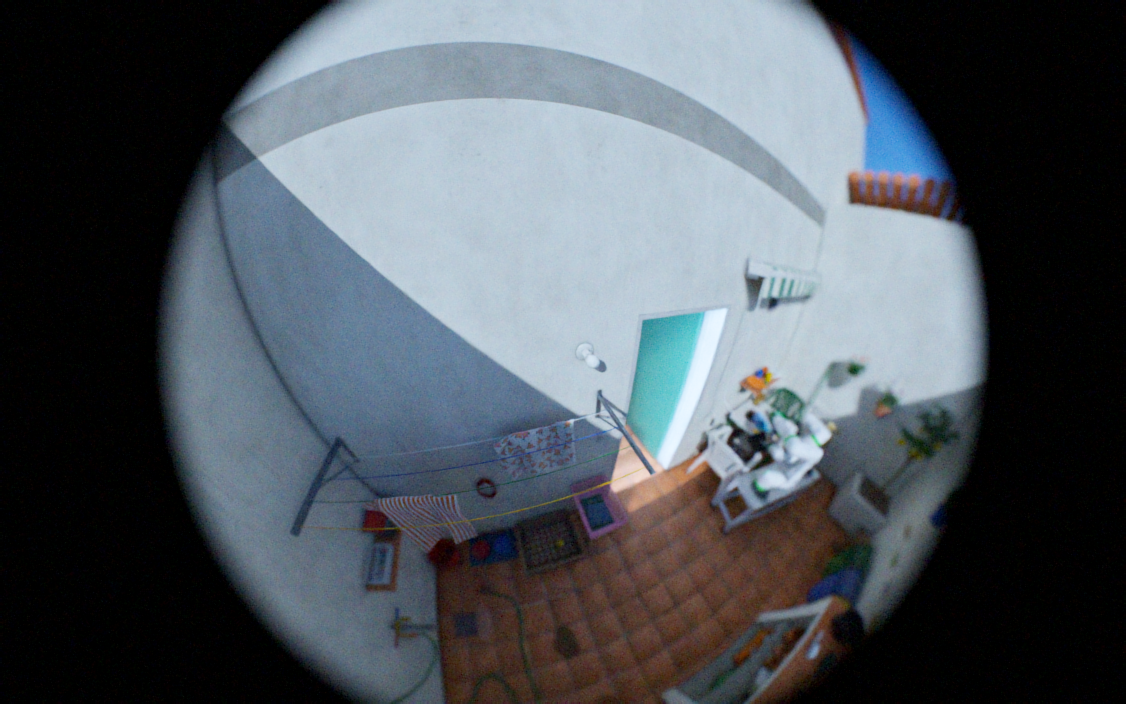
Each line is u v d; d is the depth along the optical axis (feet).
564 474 4.860
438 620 2.739
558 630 2.975
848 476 4.215
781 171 3.041
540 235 2.389
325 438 2.335
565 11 0.990
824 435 3.505
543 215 2.290
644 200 2.570
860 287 3.924
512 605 3.488
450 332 2.524
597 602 3.626
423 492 3.645
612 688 1.625
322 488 1.935
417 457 3.185
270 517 0.869
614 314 3.248
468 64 1.156
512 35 1.076
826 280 5.142
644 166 2.336
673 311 3.650
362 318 2.003
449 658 1.939
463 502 4.209
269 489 1.025
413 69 0.979
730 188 2.875
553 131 1.842
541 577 4.260
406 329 2.290
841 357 4.942
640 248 2.890
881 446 3.170
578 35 1.223
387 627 1.491
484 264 2.323
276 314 1.416
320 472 1.842
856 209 3.304
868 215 2.979
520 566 4.505
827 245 4.762
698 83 1.812
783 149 2.774
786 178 3.179
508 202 2.095
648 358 7.426
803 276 4.349
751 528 4.655
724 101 2.027
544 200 2.211
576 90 1.637
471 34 0.946
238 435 0.832
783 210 3.589
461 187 1.846
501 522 5.232
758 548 4.005
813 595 1.941
